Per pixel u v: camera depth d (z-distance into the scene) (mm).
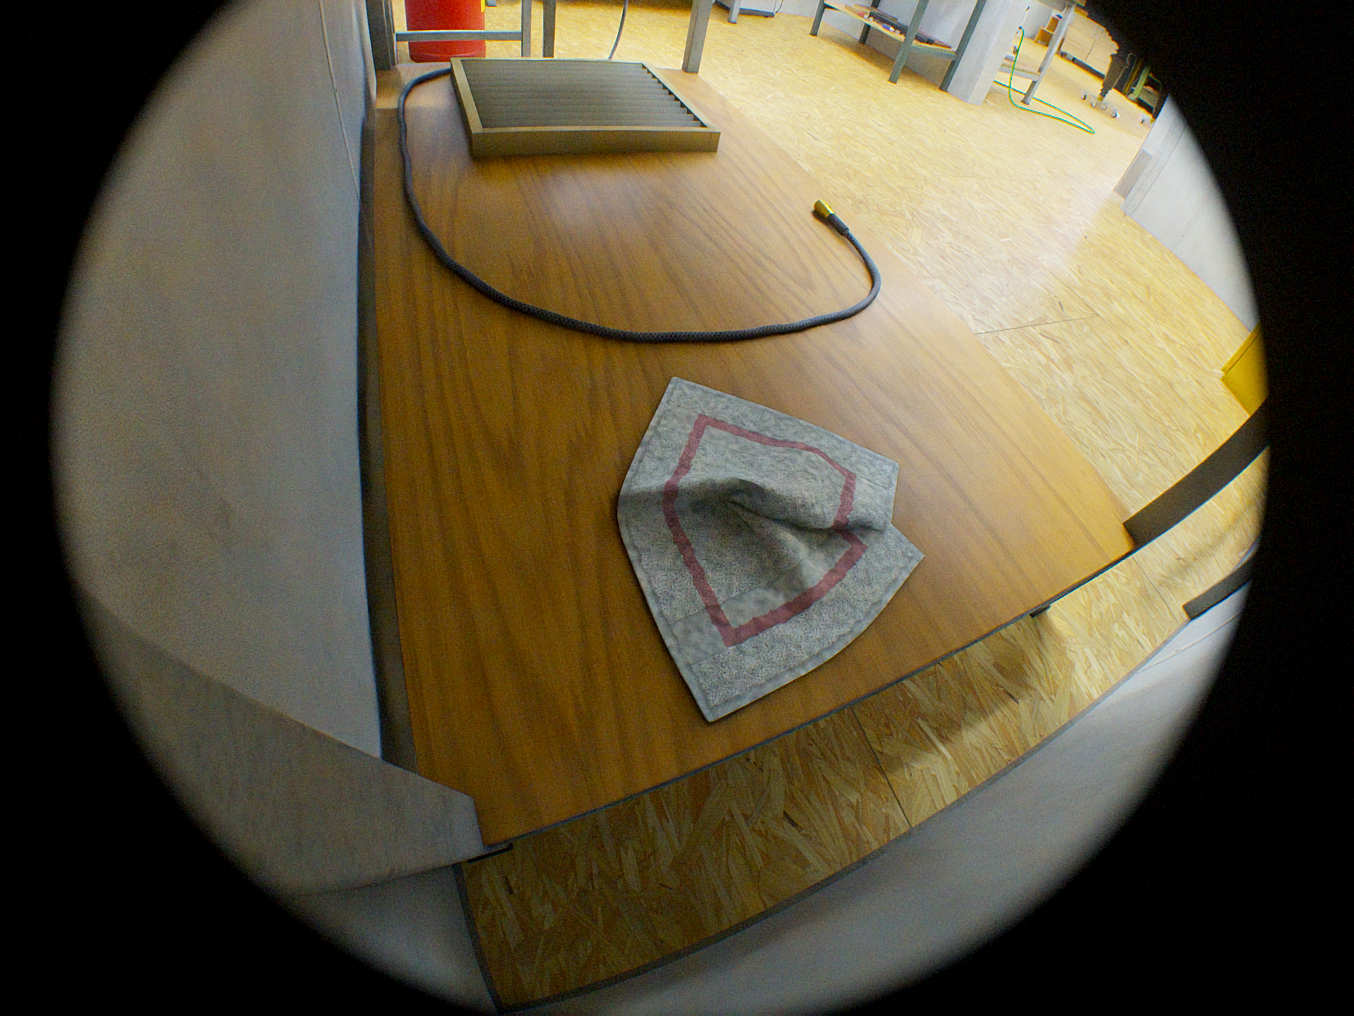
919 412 680
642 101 1124
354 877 114
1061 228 1783
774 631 463
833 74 2543
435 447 533
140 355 166
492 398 585
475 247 756
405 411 555
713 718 409
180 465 184
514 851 498
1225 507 995
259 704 97
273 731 99
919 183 1766
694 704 418
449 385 587
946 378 735
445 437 542
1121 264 1702
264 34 342
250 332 282
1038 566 554
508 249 765
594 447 564
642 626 452
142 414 163
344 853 114
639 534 502
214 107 248
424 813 206
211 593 189
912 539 552
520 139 939
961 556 547
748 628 461
